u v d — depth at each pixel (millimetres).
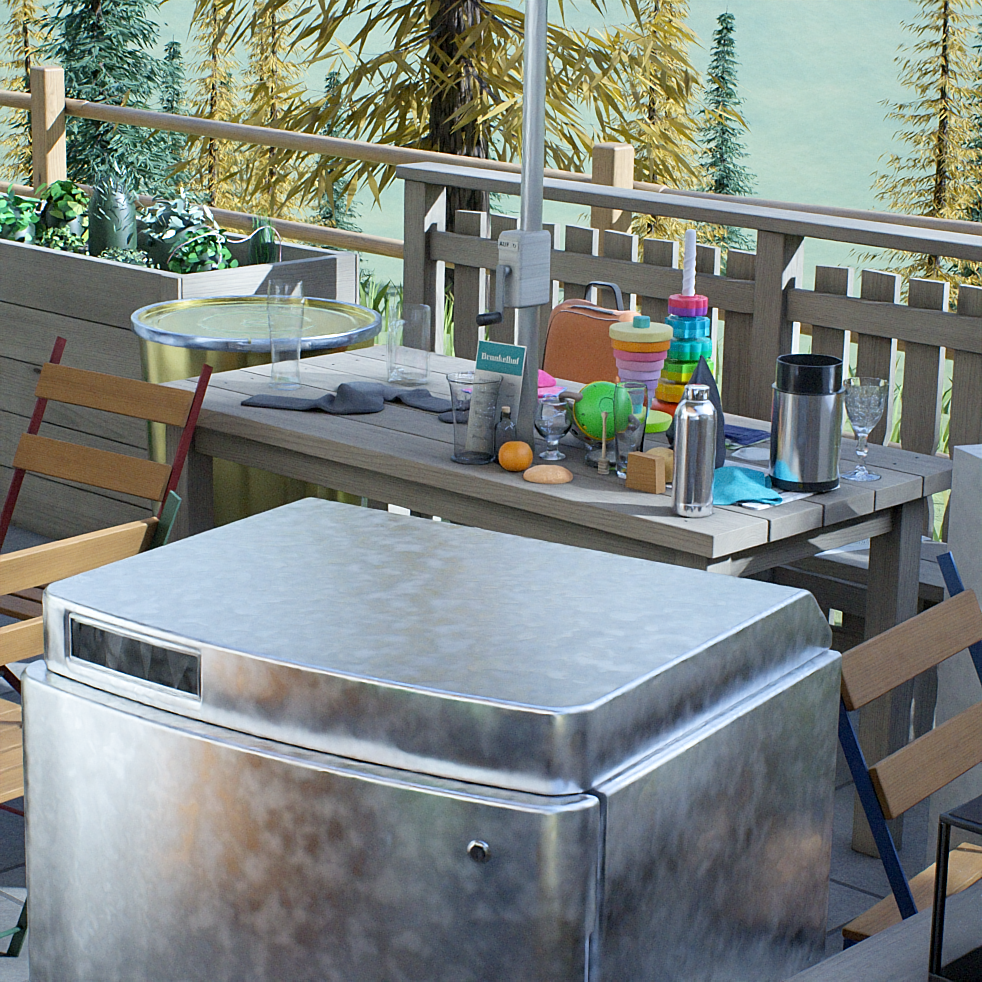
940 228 5978
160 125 7970
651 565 2925
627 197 5730
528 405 4416
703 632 2673
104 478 4608
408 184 6249
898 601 4443
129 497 6330
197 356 5355
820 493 4191
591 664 2558
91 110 8203
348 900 2531
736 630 2693
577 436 4481
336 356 5271
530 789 2446
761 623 2742
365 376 5074
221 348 5315
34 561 3498
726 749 2679
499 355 4402
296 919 2570
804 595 2833
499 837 2436
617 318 5362
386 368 5156
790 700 2806
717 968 2745
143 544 3672
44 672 2784
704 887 2684
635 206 5714
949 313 5243
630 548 4139
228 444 4829
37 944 2836
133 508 6326
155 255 6561
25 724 2782
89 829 2730
